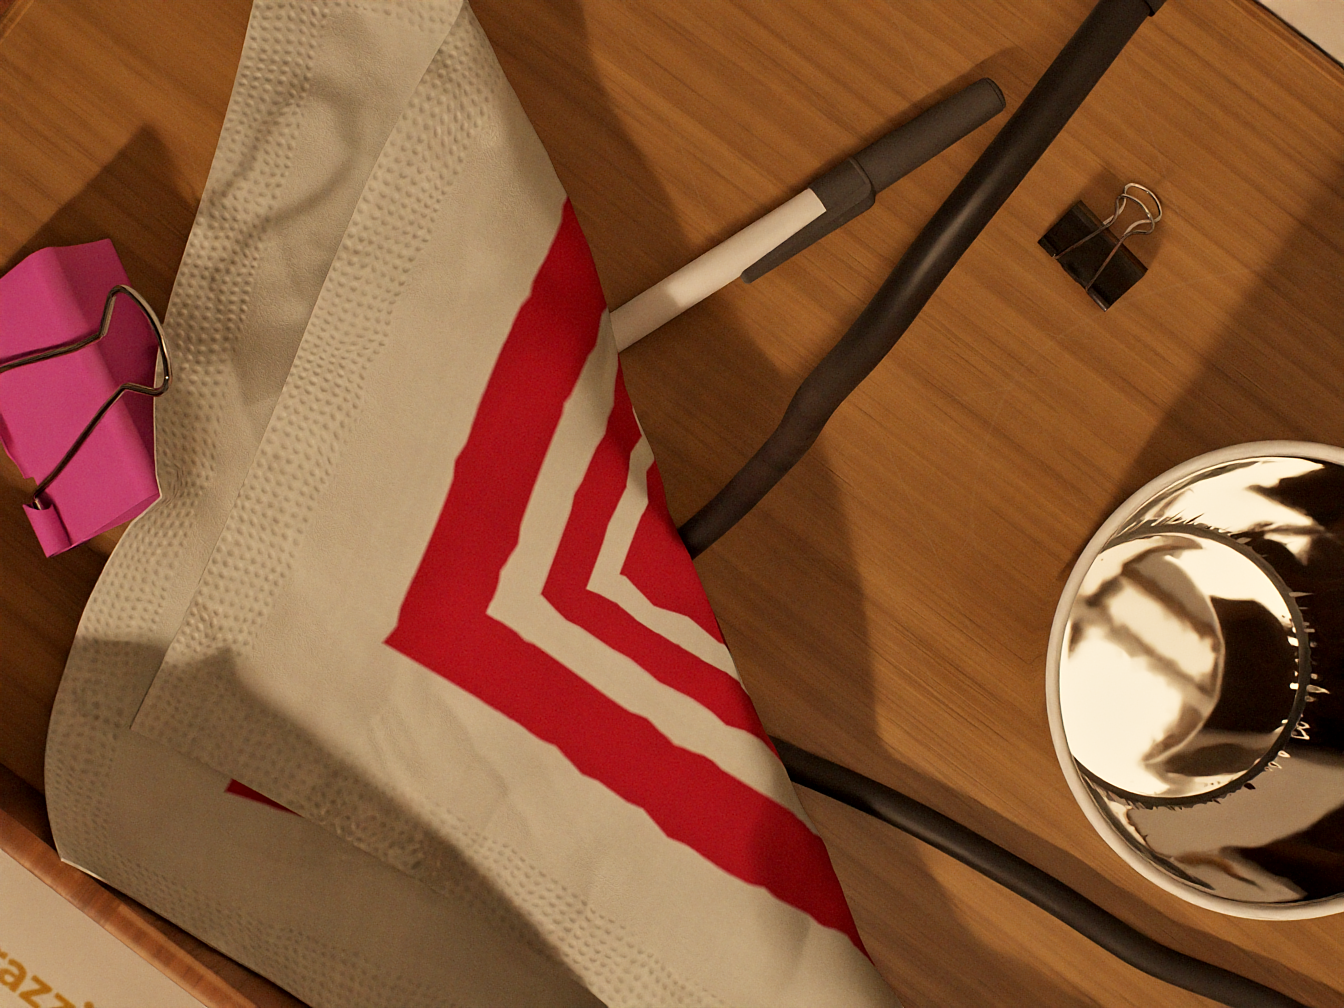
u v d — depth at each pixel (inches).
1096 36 14.65
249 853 21.45
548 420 20.67
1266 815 20.49
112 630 21.27
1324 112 21.91
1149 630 21.67
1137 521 20.72
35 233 21.77
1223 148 21.89
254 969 20.81
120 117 21.80
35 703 21.65
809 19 21.89
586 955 21.27
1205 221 21.87
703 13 21.88
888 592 21.75
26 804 20.82
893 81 21.88
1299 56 21.92
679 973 20.88
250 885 21.35
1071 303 21.84
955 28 21.90
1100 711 21.66
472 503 21.04
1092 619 21.68
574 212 21.24
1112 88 21.90
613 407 20.75
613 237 21.82
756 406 21.78
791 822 20.79
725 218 21.83
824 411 16.62
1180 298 21.85
